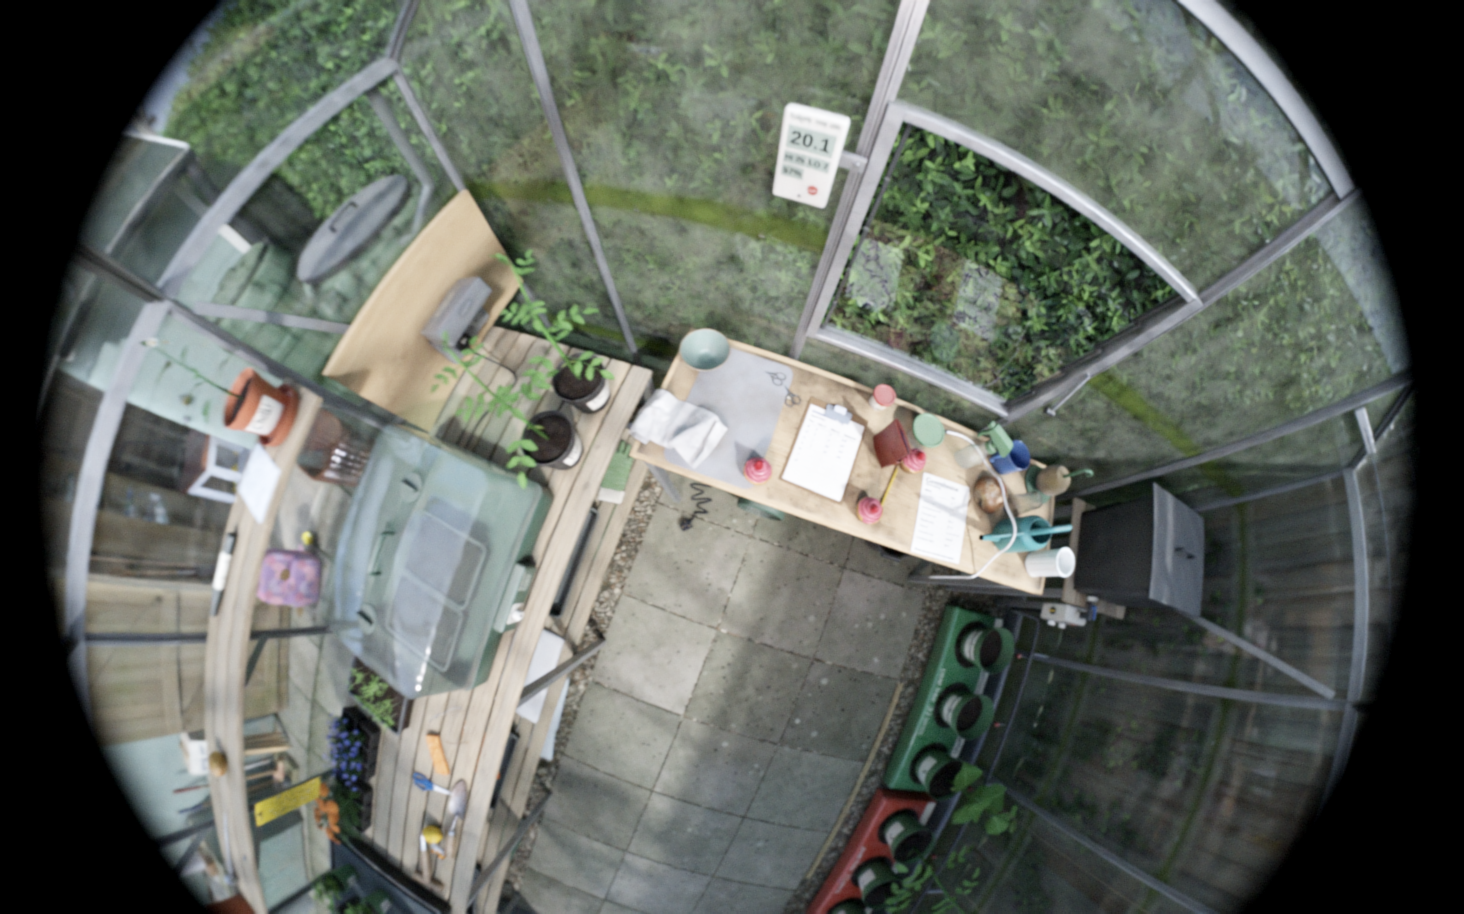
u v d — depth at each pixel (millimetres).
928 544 815
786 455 866
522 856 1081
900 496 847
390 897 369
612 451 858
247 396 279
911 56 333
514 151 728
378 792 547
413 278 591
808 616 1507
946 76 353
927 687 1344
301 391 393
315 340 965
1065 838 671
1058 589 882
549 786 1231
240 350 297
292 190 875
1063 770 899
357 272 589
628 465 1344
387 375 623
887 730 1360
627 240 1055
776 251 947
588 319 1649
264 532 326
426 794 575
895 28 216
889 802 1159
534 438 756
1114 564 702
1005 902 662
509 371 910
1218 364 449
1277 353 292
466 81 492
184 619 565
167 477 1291
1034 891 589
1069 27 170
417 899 400
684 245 980
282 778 890
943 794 1044
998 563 804
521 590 716
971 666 1339
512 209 967
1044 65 246
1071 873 528
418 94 519
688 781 1280
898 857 954
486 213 1034
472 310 678
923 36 284
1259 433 334
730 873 1125
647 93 544
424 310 659
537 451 747
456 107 583
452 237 639
